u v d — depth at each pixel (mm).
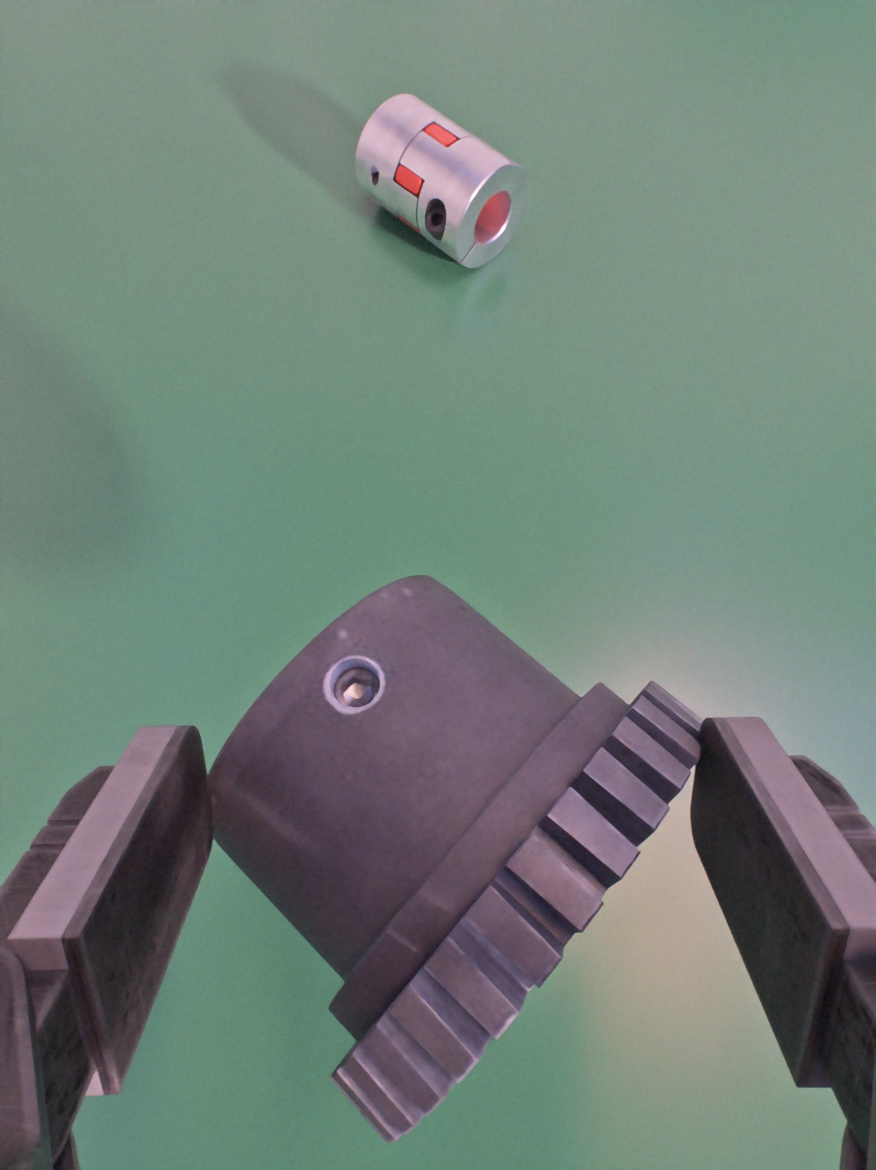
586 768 94
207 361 292
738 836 94
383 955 96
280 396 284
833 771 221
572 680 235
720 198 322
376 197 306
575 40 369
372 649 109
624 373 284
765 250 308
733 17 373
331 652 109
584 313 297
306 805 104
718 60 360
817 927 74
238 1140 188
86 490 269
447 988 87
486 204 303
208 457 273
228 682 237
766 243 310
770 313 294
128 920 83
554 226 317
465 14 381
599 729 107
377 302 302
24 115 356
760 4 377
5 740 231
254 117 352
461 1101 190
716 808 102
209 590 251
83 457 275
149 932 89
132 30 382
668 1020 196
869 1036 69
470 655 114
